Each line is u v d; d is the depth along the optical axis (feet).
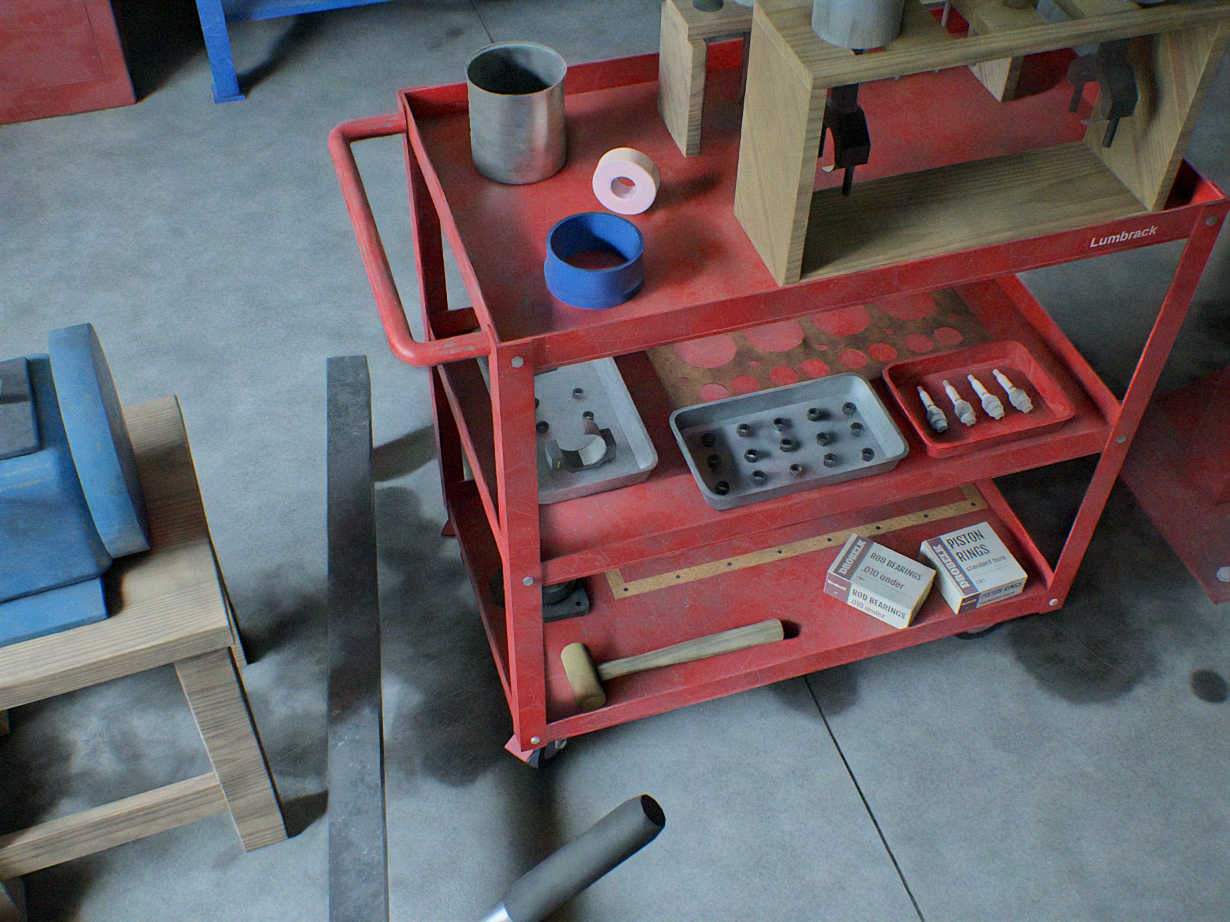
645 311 4.552
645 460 5.552
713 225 4.871
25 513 4.604
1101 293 8.783
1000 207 4.906
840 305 4.590
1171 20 4.300
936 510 6.907
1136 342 8.471
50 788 6.278
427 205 5.600
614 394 5.818
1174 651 6.902
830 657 6.225
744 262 4.734
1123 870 6.095
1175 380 8.246
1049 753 6.492
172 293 8.629
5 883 5.638
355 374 7.262
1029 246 4.670
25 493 4.546
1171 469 7.701
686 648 6.219
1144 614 7.056
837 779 6.379
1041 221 4.855
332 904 5.273
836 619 6.449
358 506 6.639
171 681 6.680
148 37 10.680
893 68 4.096
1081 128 5.324
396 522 7.388
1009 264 4.704
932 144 5.234
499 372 4.307
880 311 6.251
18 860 5.563
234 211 9.207
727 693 6.169
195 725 6.516
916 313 6.255
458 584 7.112
